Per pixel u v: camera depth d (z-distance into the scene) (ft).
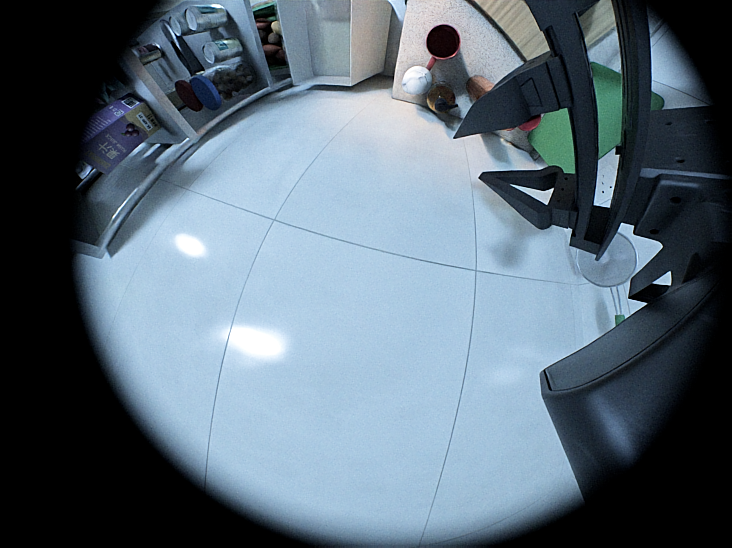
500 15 0.444
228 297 0.365
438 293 0.564
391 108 1.222
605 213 0.186
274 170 0.673
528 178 0.317
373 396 0.342
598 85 0.448
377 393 0.350
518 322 0.549
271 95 1.170
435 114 1.335
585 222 0.183
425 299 0.545
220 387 0.198
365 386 0.357
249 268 0.442
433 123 1.206
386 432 0.275
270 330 0.369
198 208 0.462
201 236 0.417
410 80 0.897
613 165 0.540
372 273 0.554
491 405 0.352
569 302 0.646
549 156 1.097
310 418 0.253
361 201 0.685
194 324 0.261
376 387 0.361
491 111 0.171
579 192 0.167
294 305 0.436
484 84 0.725
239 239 0.476
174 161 0.472
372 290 0.526
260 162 0.680
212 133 0.734
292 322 0.407
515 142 1.444
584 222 0.186
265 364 0.306
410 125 1.101
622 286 0.414
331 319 0.448
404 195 0.745
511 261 0.696
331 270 0.527
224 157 0.644
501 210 0.850
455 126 1.282
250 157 0.684
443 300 0.554
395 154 0.880
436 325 0.504
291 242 0.536
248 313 0.369
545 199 1.088
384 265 0.577
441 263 0.623
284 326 0.392
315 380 0.330
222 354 0.261
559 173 0.251
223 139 0.719
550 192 1.184
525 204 0.284
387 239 0.627
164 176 0.445
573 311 0.620
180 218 0.402
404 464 0.206
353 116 1.043
